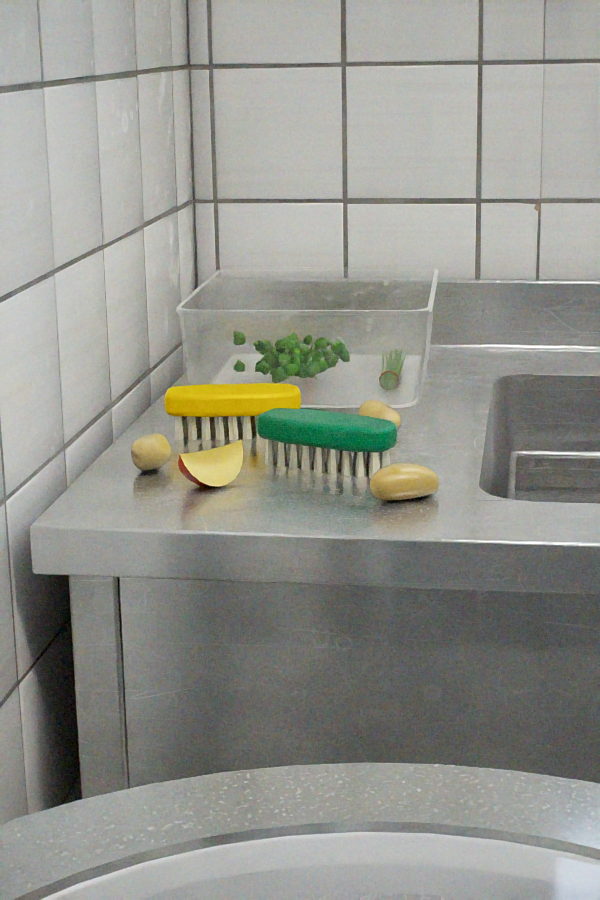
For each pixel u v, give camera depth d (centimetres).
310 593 117.8
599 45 168.4
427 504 120.2
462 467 130.1
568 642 115.7
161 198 164.7
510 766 119.1
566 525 114.6
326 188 177.0
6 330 117.2
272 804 56.8
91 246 139.0
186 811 56.4
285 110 175.4
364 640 118.2
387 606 117.1
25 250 120.9
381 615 117.4
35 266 123.4
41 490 126.3
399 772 59.4
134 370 155.1
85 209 136.8
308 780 58.8
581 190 172.8
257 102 175.7
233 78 175.4
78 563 117.0
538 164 172.7
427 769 59.7
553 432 165.8
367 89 173.5
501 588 112.4
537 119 171.5
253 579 115.2
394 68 172.4
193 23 174.4
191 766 123.3
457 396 155.1
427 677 118.2
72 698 136.3
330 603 117.8
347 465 128.1
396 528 114.6
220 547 114.9
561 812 55.9
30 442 123.4
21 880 51.8
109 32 143.3
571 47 168.9
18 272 119.3
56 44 127.4
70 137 131.9
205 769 123.2
